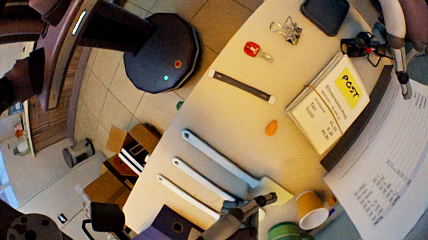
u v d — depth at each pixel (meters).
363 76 0.175
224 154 0.260
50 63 0.199
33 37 0.164
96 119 1.460
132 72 0.951
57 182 0.823
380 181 0.119
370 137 0.171
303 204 0.225
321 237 0.270
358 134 0.195
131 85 1.255
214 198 0.292
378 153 0.144
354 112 0.172
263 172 0.258
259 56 0.208
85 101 1.433
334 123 0.184
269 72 0.212
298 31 0.175
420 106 0.068
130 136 1.167
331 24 0.163
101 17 0.430
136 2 1.018
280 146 0.240
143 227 0.386
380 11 0.520
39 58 0.181
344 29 0.161
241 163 0.260
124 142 1.117
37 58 0.174
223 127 0.248
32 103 0.703
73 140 1.667
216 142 0.257
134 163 1.145
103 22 0.465
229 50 0.213
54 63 0.209
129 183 1.138
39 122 0.906
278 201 0.261
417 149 0.065
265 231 0.302
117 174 1.114
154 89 0.957
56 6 0.115
